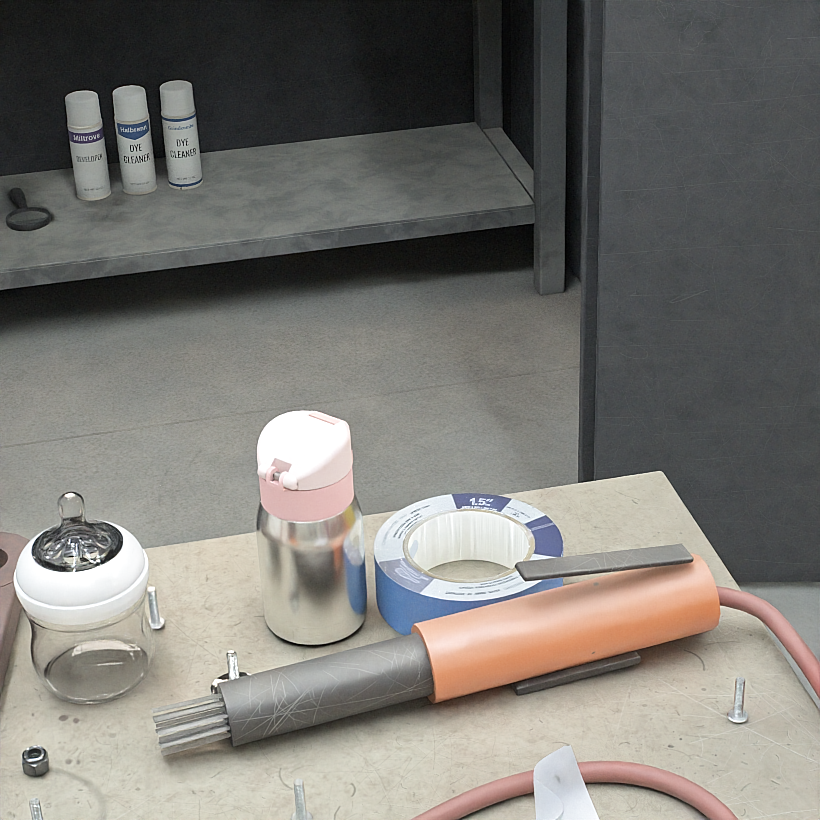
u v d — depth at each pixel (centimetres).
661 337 239.4
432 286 349.4
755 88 221.4
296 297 347.3
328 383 317.1
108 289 353.2
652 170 227.4
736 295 235.8
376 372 320.0
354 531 108.2
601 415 245.8
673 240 232.2
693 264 233.8
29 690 108.1
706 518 253.6
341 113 373.9
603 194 229.4
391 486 287.0
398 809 98.1
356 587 110.0
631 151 226.3
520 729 103.5
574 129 337.6
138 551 105.0
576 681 107.1
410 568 111.2
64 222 337.7
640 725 103.5
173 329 337.3
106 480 291.5
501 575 110.3
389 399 311.4
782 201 228.8
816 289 234.9
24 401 315.2
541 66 321.3
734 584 115.1
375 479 289.0
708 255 233.1
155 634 112.6
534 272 346.1
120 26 354.7
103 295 350.9
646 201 229.6
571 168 343.3
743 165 226.6
